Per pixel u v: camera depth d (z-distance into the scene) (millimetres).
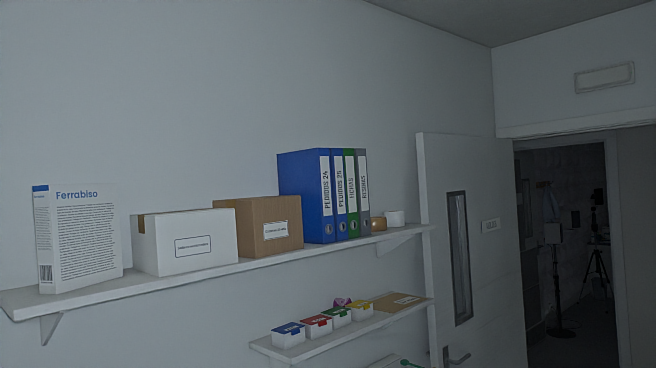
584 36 2278
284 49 1515
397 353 1882
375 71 1861
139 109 1159
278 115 1483
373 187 1819
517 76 2536
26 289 928
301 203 1373
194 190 1257
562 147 5765
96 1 1098
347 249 1693
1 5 964
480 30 2301
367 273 1769
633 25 2126
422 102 2102
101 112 1093
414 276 1995
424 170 1857
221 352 1296
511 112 2571
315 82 1611
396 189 1929
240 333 1344
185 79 1253
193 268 1009
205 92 1295
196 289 1249
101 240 953
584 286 6107
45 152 1007
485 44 2553
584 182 6362
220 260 1054
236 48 1378
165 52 1215
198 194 1265
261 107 1435
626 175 3203
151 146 1176
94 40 1090
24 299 831
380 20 1899
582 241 6120
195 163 1263
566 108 2355
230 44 1363
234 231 1082
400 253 1929
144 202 1157
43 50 1014
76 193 905
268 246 1155
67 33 1049
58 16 1038
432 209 1881
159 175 1188
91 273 926
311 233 1345
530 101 2489
